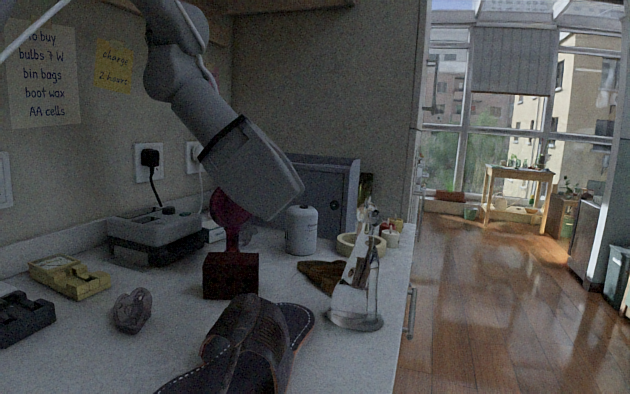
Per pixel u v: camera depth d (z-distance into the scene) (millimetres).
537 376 1517
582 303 2246
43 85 509
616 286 2159
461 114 4861
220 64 970
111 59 627
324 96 946
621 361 1565
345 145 949
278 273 566
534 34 4283
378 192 939
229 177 432
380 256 654
